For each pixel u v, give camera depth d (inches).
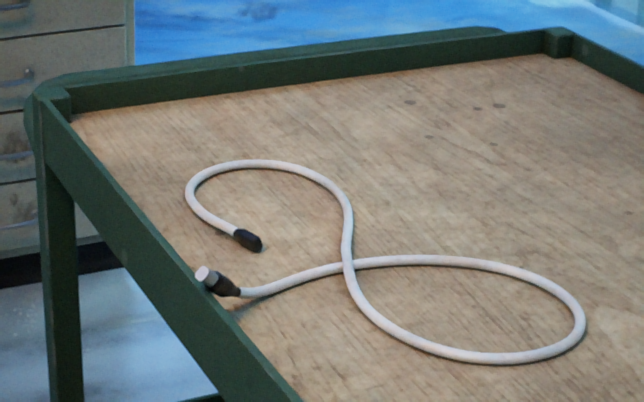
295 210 38.20
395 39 52.76
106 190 37.59
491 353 30.70
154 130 43.54
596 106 47.04
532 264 35.53
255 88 47.38
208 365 31.81
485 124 45.00
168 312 34.04
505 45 51.50
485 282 34.50
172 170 40.56
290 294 33.60
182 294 32.77
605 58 50.11
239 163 40.64
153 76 45.45
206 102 46.08
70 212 45.15
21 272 107.34
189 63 49.23
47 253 45.41
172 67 48.89
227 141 42.85
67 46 99.27
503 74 49.89
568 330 32.31
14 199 102.17
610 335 32.13
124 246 36.79
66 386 47.76
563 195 39.77
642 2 178.30
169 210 37.93
